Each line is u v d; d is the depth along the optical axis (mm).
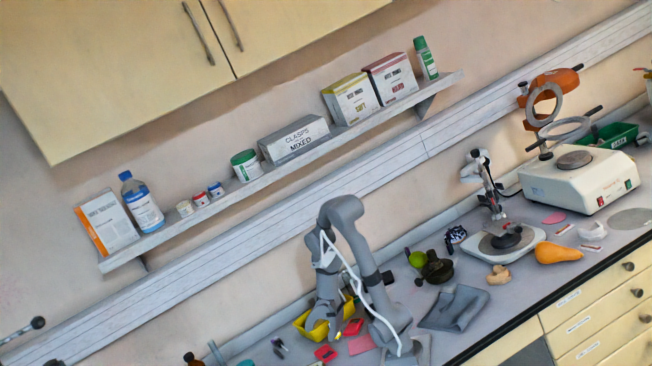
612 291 1793
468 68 2237
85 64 1490
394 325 1620
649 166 2091
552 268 1787
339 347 1864
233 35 1600
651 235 1778
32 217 1807
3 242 1793
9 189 1775
